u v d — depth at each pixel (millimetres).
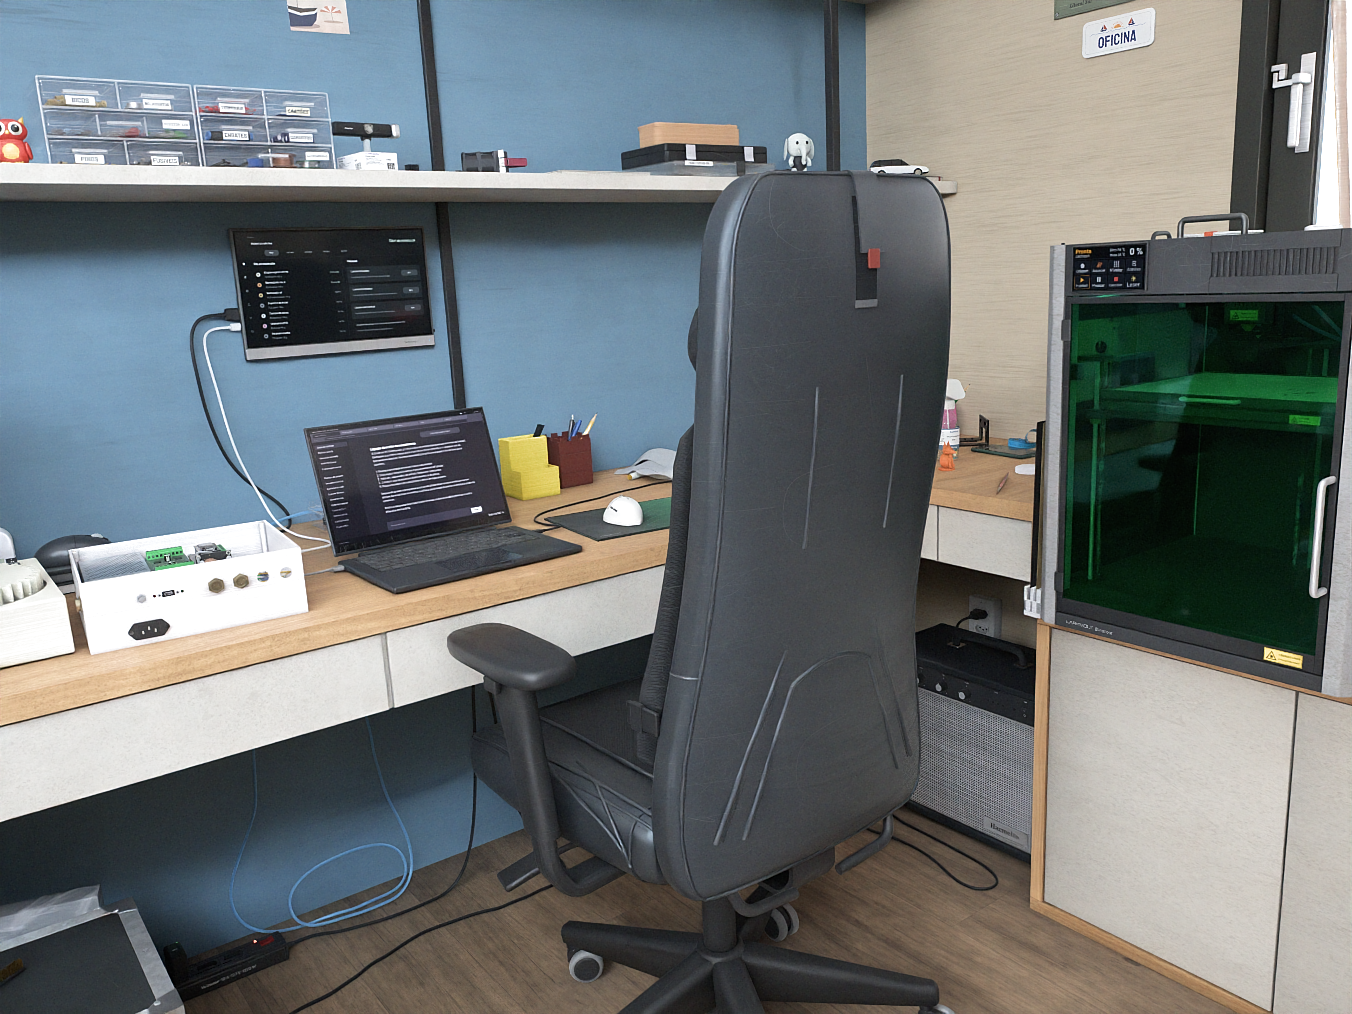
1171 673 1711
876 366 1237
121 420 1795
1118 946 1873
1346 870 1545
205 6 1784
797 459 1201
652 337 2428
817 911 2040
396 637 1458
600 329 2341
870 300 1207
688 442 1202
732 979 1590
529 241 2207
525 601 1574
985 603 2646
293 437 1972
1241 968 1700
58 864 1833
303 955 1982
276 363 1935
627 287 2368
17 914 1554
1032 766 2104
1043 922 1972
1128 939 1859
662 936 1720
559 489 2147
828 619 1317
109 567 1422
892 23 2621
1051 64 2305
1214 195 2079
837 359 1195
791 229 1129
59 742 1225
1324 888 1574
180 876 1961
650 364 2435
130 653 1303
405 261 2034
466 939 2006
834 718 1364
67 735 1229
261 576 1436
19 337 1691
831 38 2213
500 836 2370
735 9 2439
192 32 1778
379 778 2174
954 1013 1668
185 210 1809
